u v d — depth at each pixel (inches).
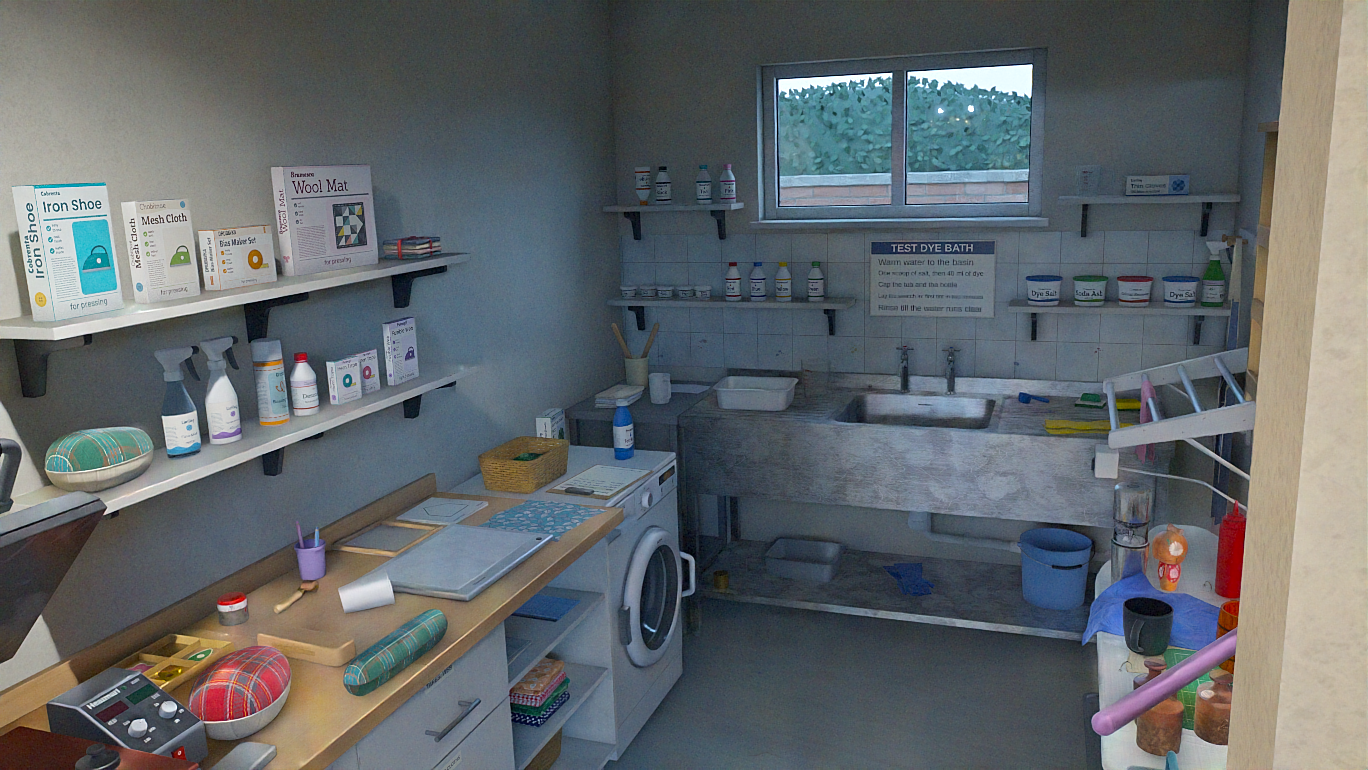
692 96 170.56
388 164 118.92
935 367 165.83
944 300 162.99
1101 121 150.79
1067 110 152.01
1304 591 17.88
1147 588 89.38
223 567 97.95
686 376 181.19
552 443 137.14
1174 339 153.11
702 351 178.79
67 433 82.06
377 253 110.44
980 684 146.47
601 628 124.01
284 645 86.25
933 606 153.34
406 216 122.53
